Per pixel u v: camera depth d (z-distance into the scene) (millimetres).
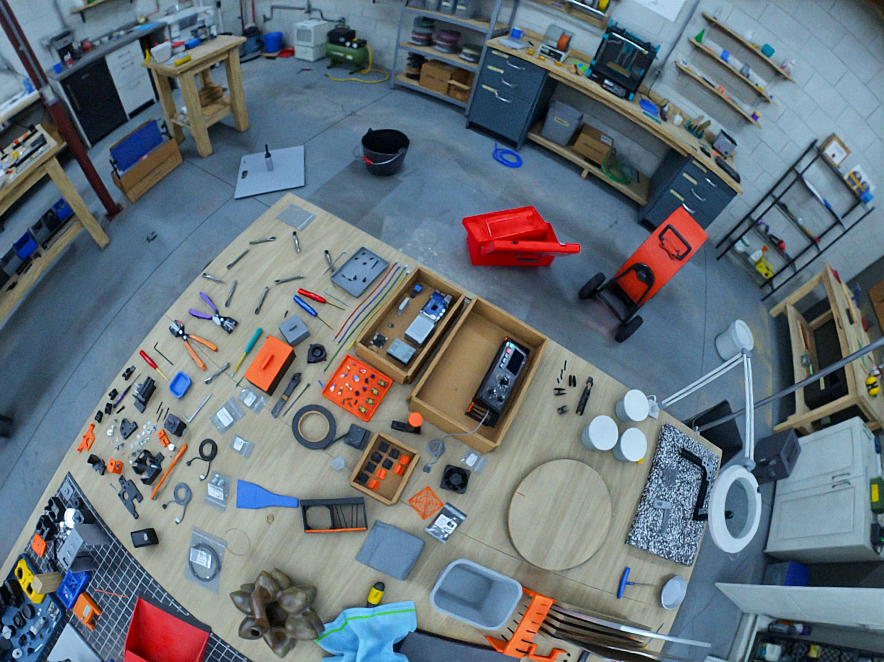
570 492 813
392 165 2234
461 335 992
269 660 494
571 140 2805
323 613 593
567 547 742
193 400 759
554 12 2064
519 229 2033
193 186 2022
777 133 1730
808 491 1382
